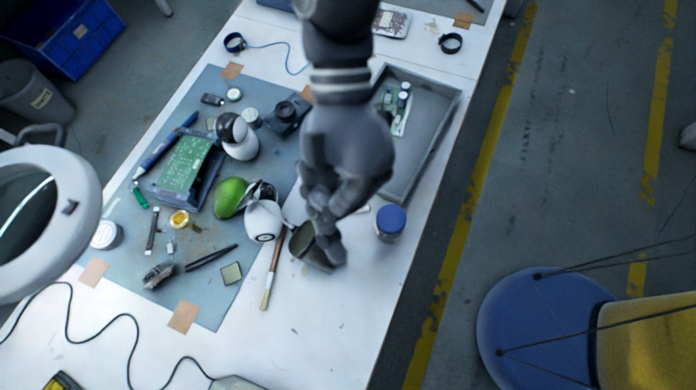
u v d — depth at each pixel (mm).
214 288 689
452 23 923
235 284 690
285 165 787
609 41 1874
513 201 1559
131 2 2246
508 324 1198
